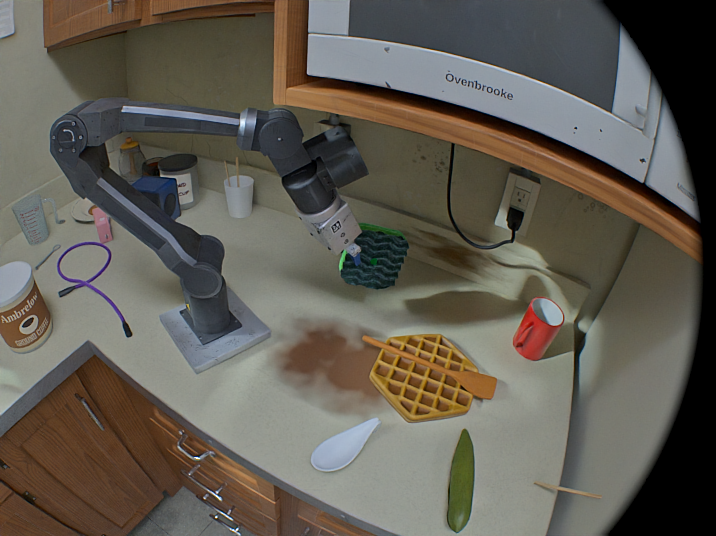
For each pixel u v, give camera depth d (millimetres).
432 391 552
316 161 503
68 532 687
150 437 964
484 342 646
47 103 862
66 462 661
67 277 760
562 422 483
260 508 704
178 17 512
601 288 613
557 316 583
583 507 308
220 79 899
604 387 442
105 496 811
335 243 560
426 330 675
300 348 641
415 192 788
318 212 521
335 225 540
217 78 901
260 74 832
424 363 582
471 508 368
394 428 515
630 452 266
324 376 595
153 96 1059
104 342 629
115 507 862
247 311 683
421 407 527
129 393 816
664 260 337
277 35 335
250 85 864
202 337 624
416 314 709
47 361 578
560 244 640
